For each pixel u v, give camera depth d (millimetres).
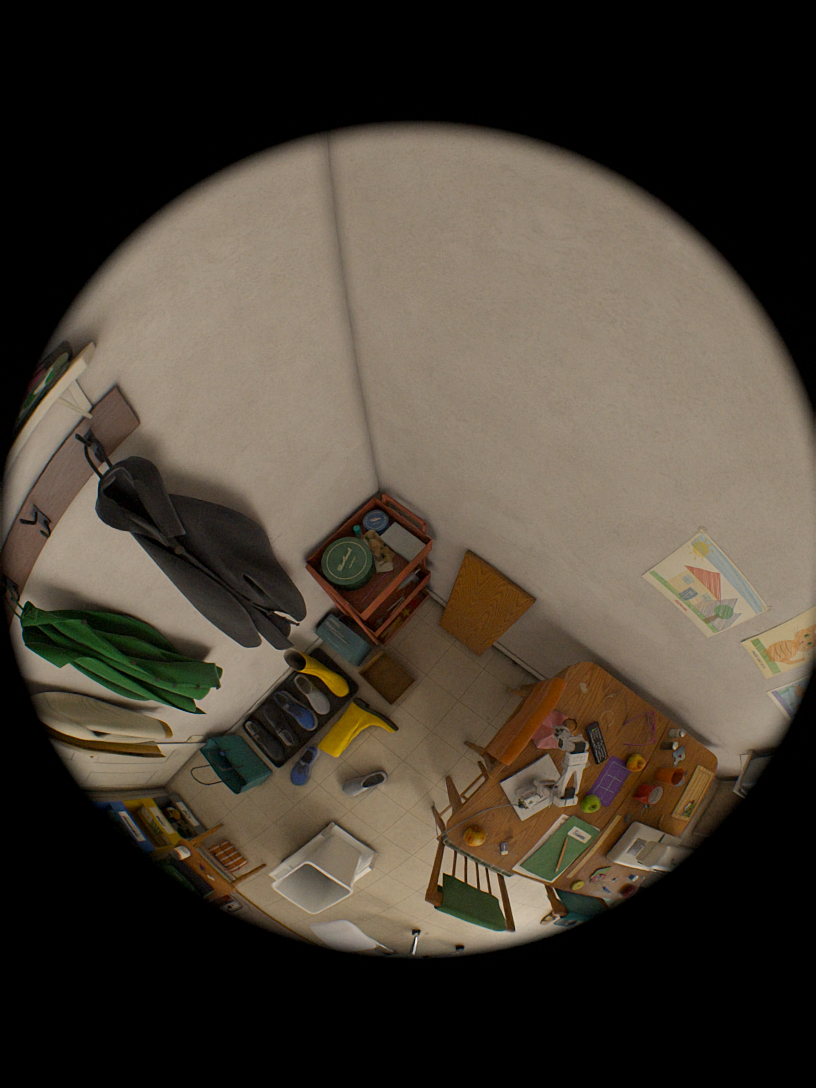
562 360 406
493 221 273
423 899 886
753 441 228
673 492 407
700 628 511
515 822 675
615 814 625
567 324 352
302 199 303
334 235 427
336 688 1534
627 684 940
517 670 1620
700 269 133
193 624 800
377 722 1417
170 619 704
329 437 873
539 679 1586
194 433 517
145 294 240
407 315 535
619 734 790
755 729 420
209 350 430
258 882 845
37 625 231
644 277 209
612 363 348
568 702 873
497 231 286
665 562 509
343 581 1078
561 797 537
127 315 239
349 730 1410
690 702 685
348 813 1221
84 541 376
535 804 653
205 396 489
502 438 632
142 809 751
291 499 900
